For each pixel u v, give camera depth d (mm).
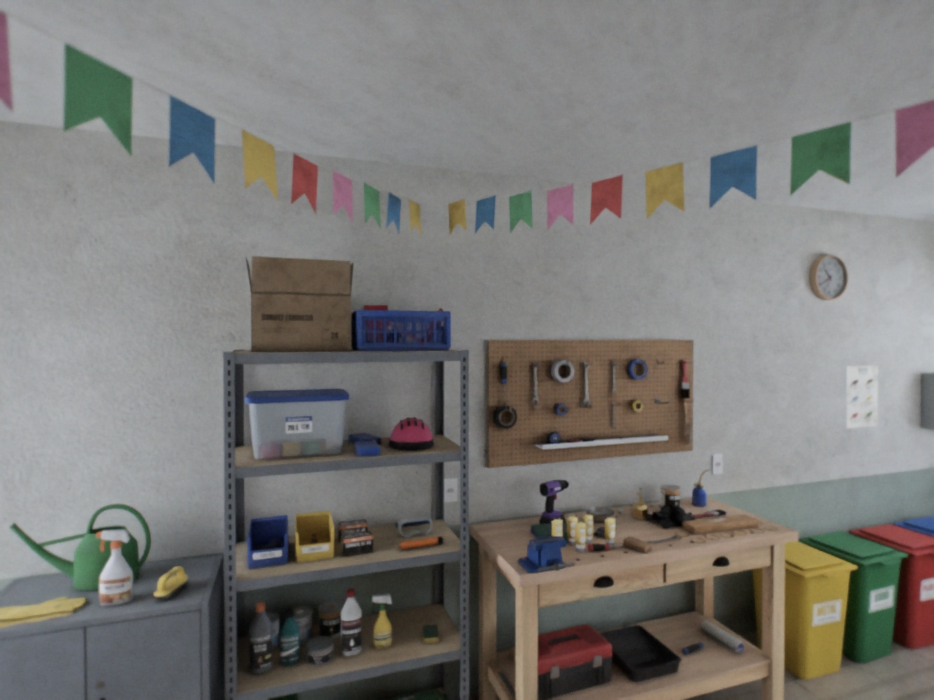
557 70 1697
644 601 3108
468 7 1373
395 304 2606
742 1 1349
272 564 2113
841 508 3622
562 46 1557
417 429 2315
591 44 1546
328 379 2507
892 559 3038
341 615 2233
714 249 3239
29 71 1703
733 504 3315
